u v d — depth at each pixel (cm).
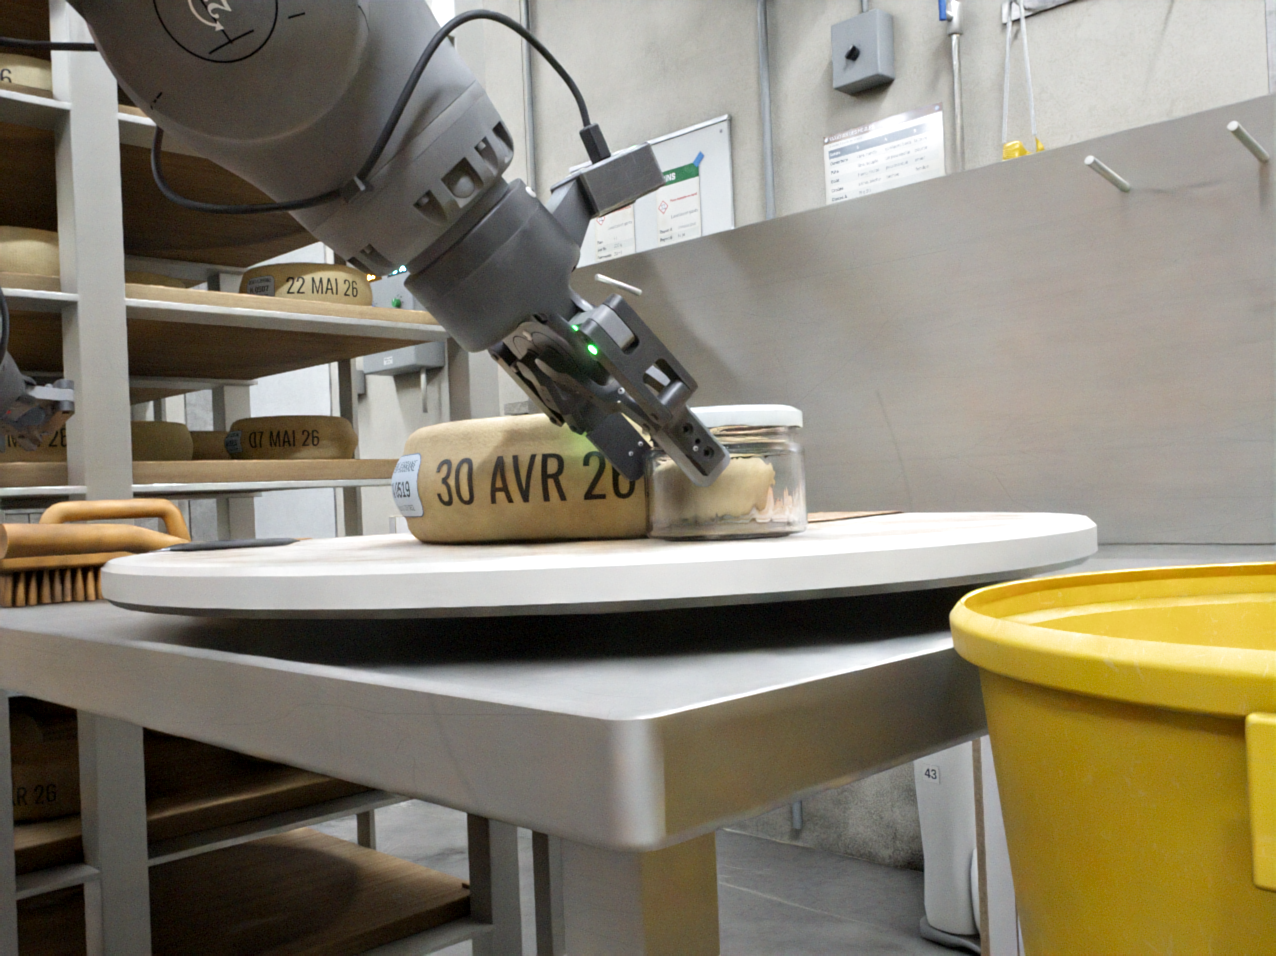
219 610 55.3
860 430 120.2
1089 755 30.4
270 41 43.4
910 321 115.8
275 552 72.2
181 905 162.0
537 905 153.2
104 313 124.3
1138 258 99.9
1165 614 48.7
